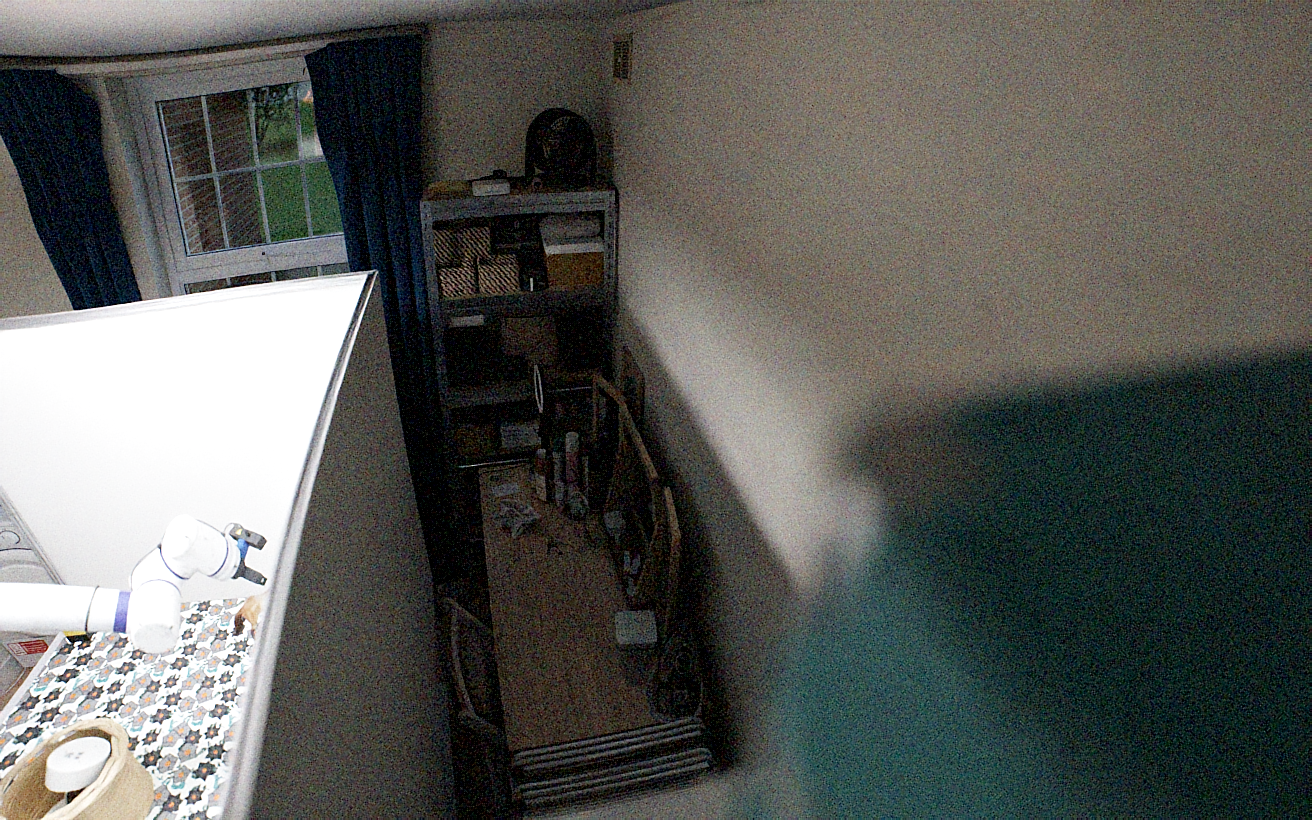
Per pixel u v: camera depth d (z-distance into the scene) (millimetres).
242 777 407
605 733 1520
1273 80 308
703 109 1334
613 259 2286
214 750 1317
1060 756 52
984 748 60
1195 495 90
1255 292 333
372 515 1115
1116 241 440
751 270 1197
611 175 2283
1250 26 315
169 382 1401
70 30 1050
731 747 1552
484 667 1726
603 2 1448
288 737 502
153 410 1418
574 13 1836
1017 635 66
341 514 878
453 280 2179
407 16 1623
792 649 117
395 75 1970
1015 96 520
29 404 1295
